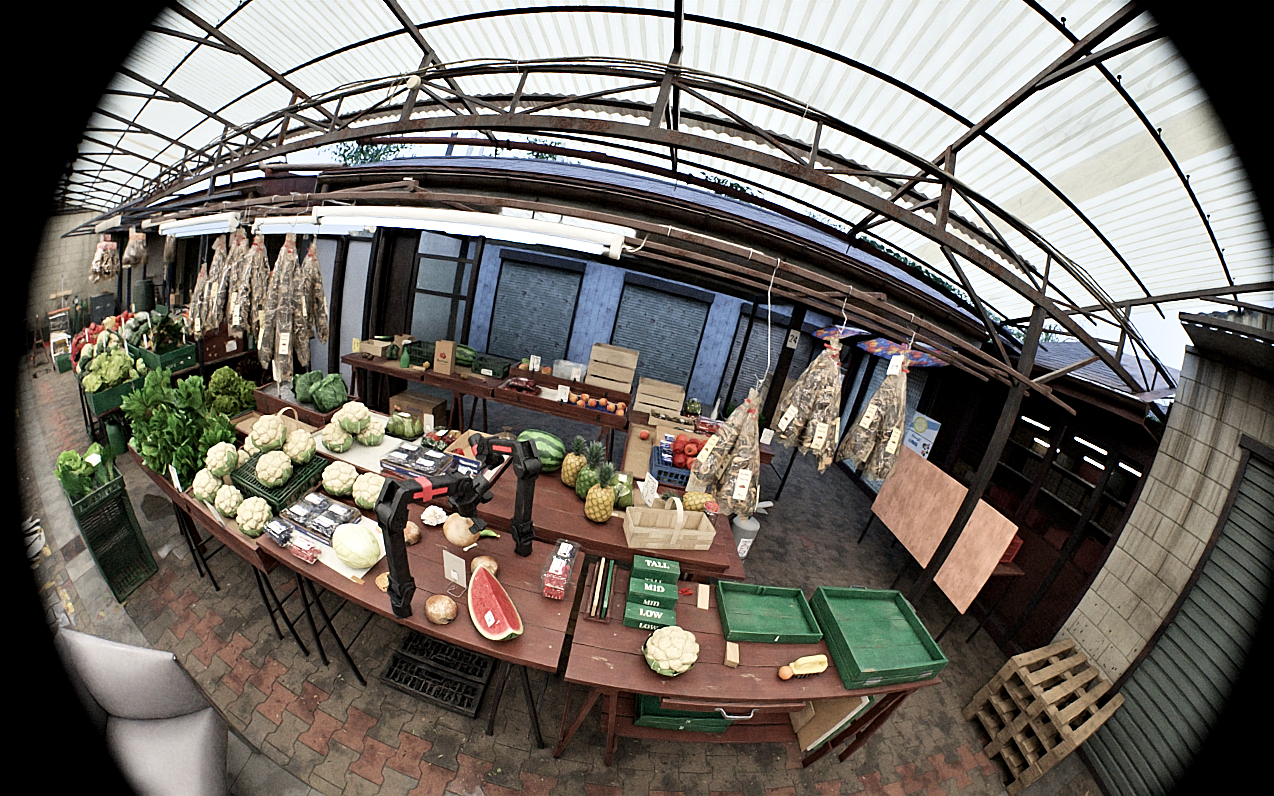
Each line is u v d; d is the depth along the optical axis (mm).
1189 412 825
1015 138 791
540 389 3030
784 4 724
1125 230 719
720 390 7788
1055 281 1472
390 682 1208
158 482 778
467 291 3195
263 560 873
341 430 1413
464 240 4442
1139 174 426
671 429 2660
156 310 2147
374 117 1631
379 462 1498
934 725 1481
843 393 6446
